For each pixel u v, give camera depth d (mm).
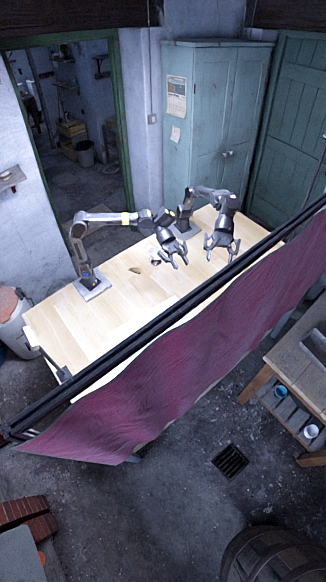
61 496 1469
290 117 2031
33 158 1444
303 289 1169
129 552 1291
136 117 1836
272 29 1581
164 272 1471
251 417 1812
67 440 380
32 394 1889
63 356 1182
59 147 4349
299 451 1640
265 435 1729
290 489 1490
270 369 1296
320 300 1395
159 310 1329
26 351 1922
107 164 3888
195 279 1443
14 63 5284
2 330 1636
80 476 1560
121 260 1523
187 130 1723
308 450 1519
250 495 1487
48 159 4133
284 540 968
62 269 2222
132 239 2872
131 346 378
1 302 1664
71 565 1245
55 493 1477
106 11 1106
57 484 1514
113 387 368
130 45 1402
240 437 1731
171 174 2167
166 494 1509
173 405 815
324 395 1086
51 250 2018
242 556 1017
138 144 2028
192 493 1512
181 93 1541
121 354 370
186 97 1536
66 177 3704
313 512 1393
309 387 1114
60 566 1173
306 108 1861
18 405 1830
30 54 3067
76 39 1299
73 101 3509
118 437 629
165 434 1754
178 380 622
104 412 425
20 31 968
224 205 948
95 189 3466
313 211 576
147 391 512
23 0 918
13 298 1692
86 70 2761
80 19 1066
